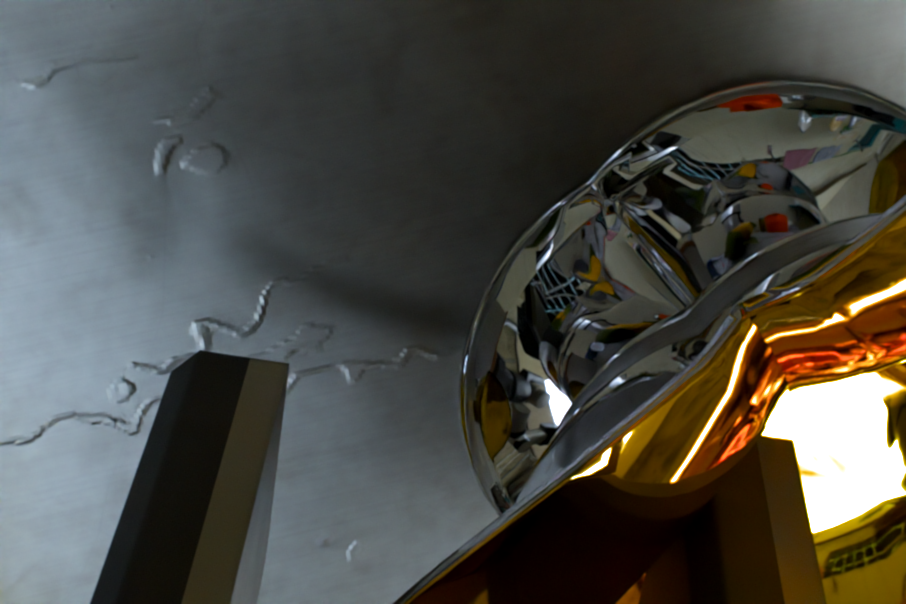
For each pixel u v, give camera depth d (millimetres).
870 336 150
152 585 141
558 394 259
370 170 253
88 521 262
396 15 247
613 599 153
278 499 267
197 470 155
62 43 240
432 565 275
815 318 145
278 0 243
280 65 246
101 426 258
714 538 157
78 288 251
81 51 241
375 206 255
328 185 253
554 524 142
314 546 270
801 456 260
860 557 264
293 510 268
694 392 142
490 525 142
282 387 168
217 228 252
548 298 257
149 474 155
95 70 242
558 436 212
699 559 156
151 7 241
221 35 243
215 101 246
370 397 264
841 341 149
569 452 202
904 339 154
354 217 255
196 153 248
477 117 253
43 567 263
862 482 263
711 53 257
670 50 255
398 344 262
